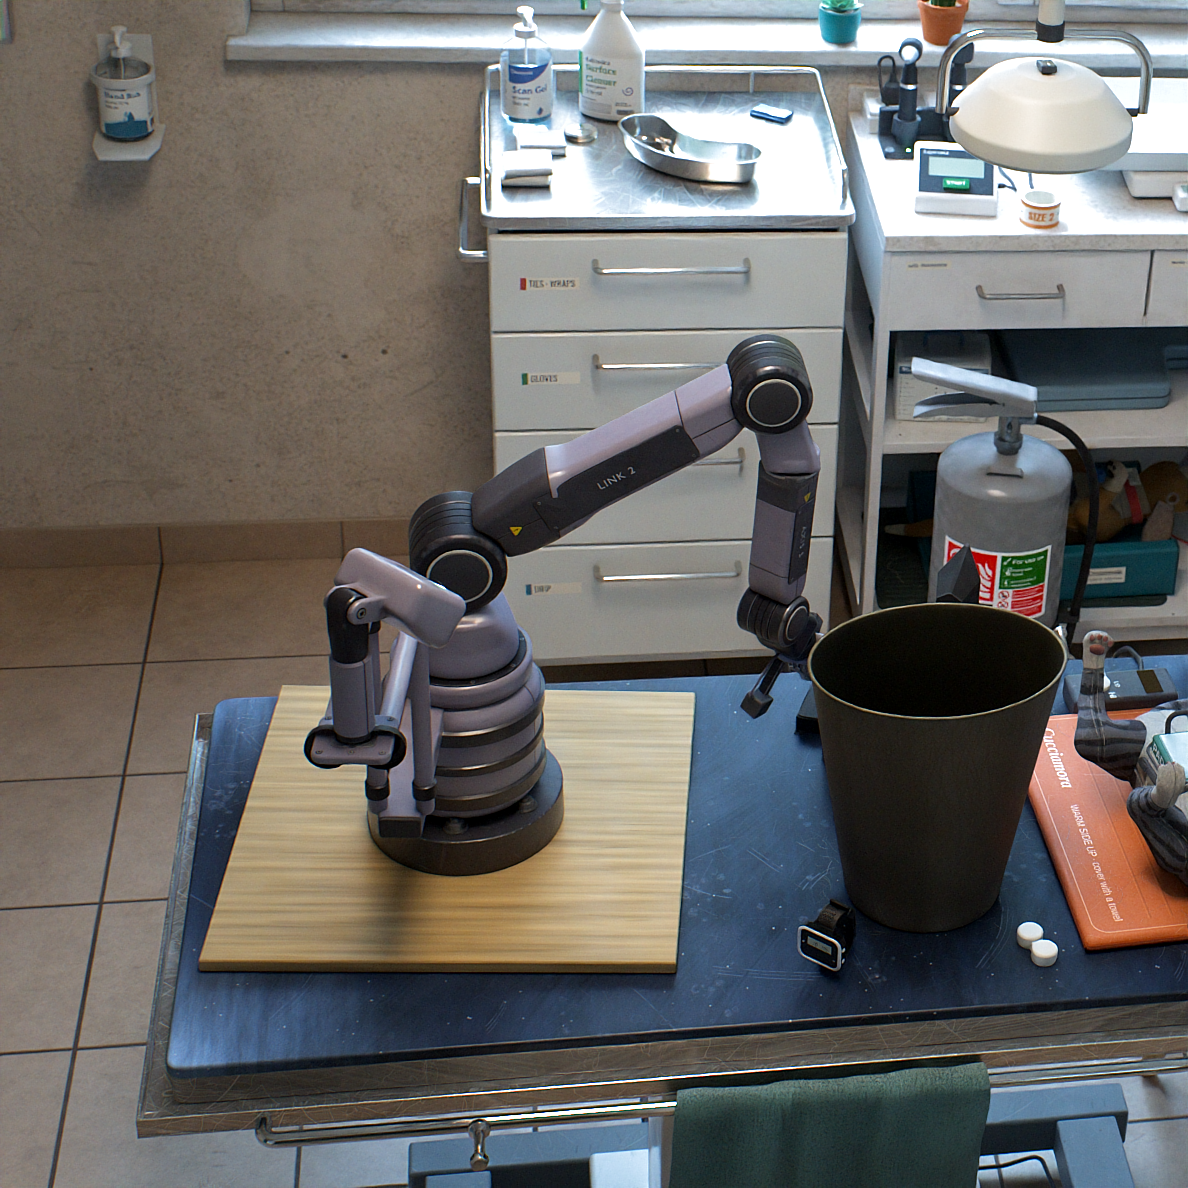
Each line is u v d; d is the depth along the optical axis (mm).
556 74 4164
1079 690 3118
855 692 2772
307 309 4350
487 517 2615
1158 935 2779
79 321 4272
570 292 3857
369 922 2669
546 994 2627
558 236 3813
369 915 2678
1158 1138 3579
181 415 4396
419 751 2492
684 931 2729
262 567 4540
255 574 4519
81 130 4113
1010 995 2695
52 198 4158
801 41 4299
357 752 2141
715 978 2672
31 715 4123
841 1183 2673
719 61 4246
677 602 4171
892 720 2601
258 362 4379
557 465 2625
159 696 4198
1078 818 2932
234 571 4521
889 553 4550
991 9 4450
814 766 2991
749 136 4106
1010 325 4115
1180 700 3103
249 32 4103
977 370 4215
